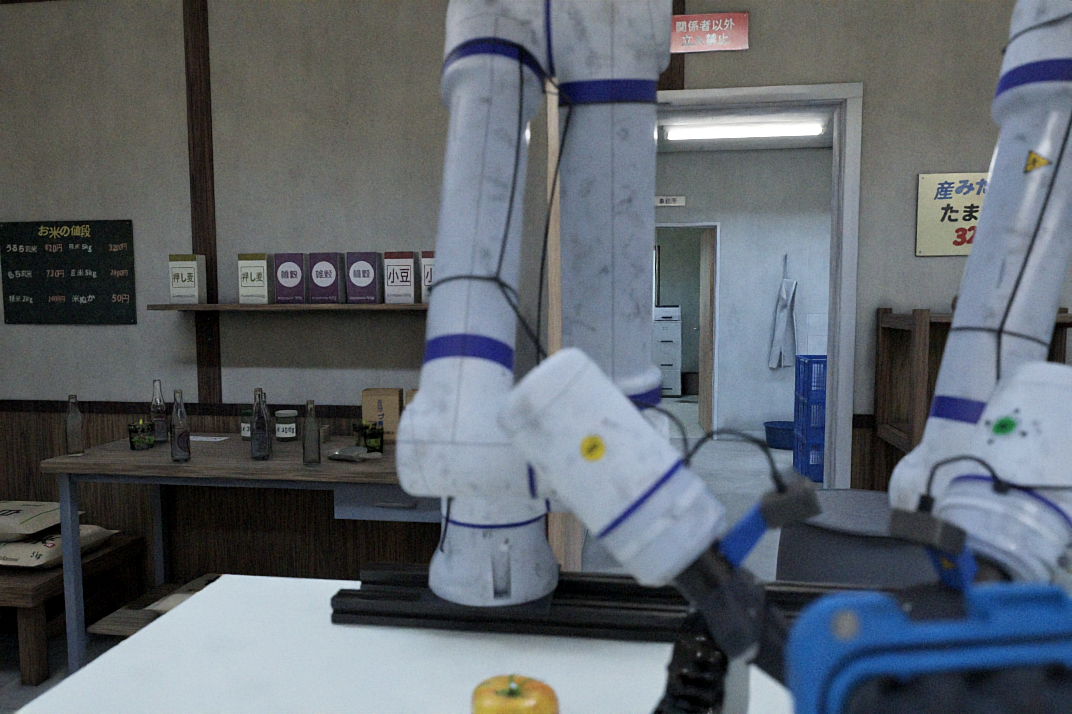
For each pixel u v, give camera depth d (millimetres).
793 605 1178
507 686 861
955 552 606
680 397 10468
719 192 7146
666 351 10422
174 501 3186
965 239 2656
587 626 1105
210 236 3062
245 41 2979
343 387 3038
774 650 592
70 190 3138
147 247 3110
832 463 2806
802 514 596
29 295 3196
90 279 3149
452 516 1135
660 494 611
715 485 5540
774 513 603
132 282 3123
